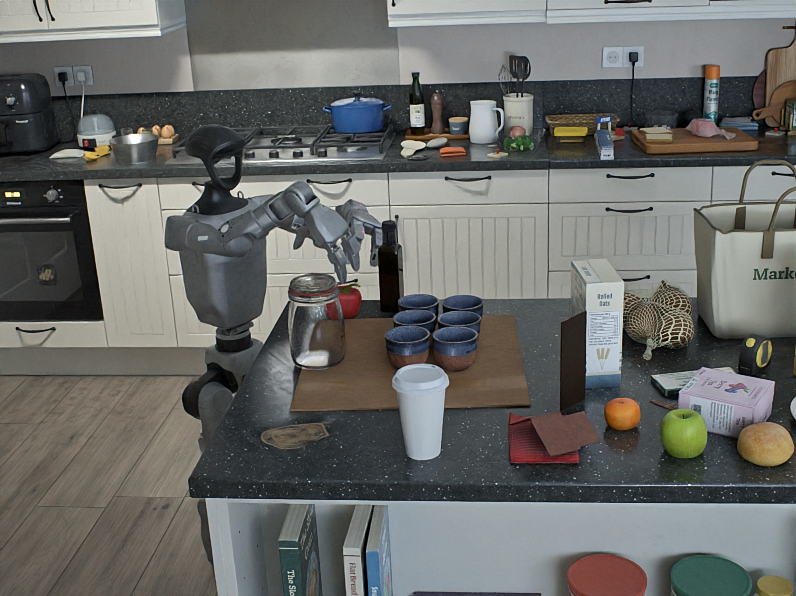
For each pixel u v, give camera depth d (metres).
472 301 2.224
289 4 4.272
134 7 3.967
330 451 1.742
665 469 1.637
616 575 1.807
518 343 2.141
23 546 3.145
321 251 4.007
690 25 4.157
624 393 1.905
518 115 4.157
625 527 1.872
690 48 4.188
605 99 4.276
